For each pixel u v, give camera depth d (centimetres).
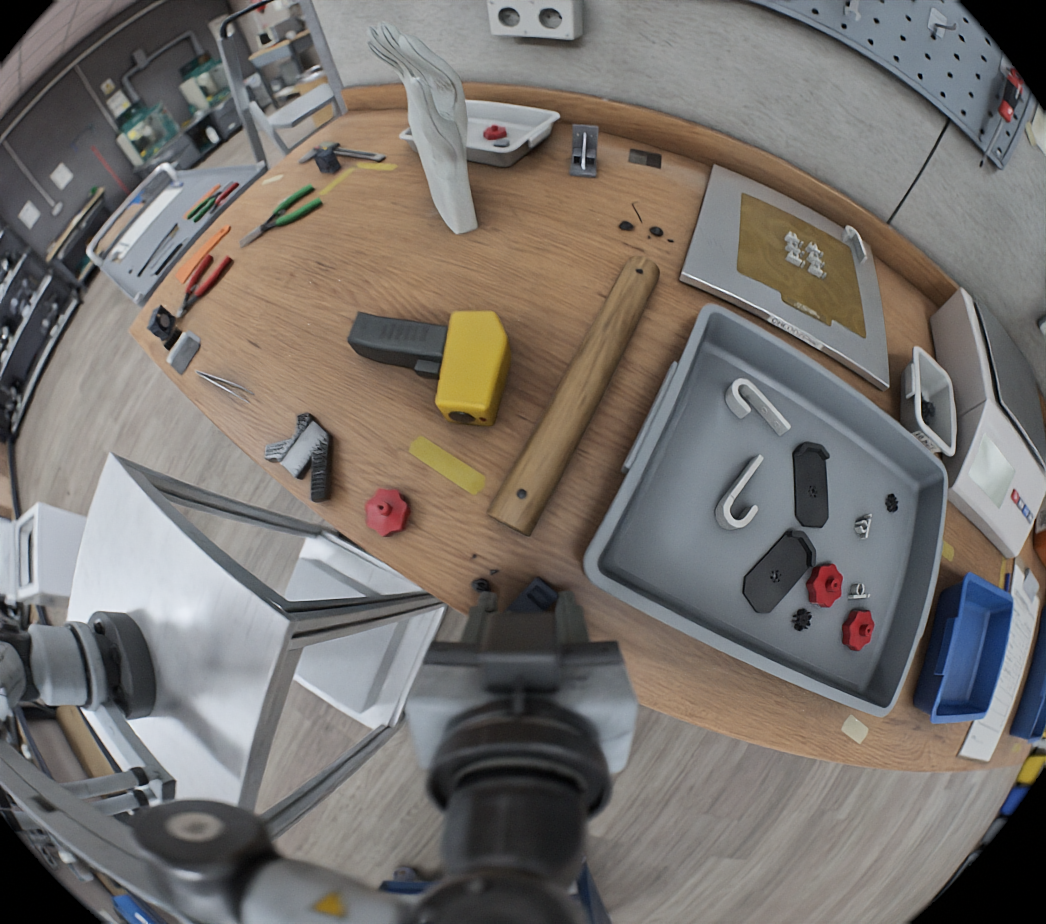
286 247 44.8
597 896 56.6
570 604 22.9
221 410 36.3
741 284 33.6
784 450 28.8
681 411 31.0
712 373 31.9
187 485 59.4
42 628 16.8
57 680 14.8
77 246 214.0
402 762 93.2
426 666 15.3
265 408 35.6
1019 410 16.0
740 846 65.9
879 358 29.4
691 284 35.2
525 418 32.5
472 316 31.7
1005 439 17.5
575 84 43.5
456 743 10.3
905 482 25.8
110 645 26.1
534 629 15.1
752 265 34.3
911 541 23.3
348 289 39.9
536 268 38.2
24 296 164.9
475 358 30.2
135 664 26.7
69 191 163.5
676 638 25.2
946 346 27.6
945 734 13.5
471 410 29.2
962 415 23.1
